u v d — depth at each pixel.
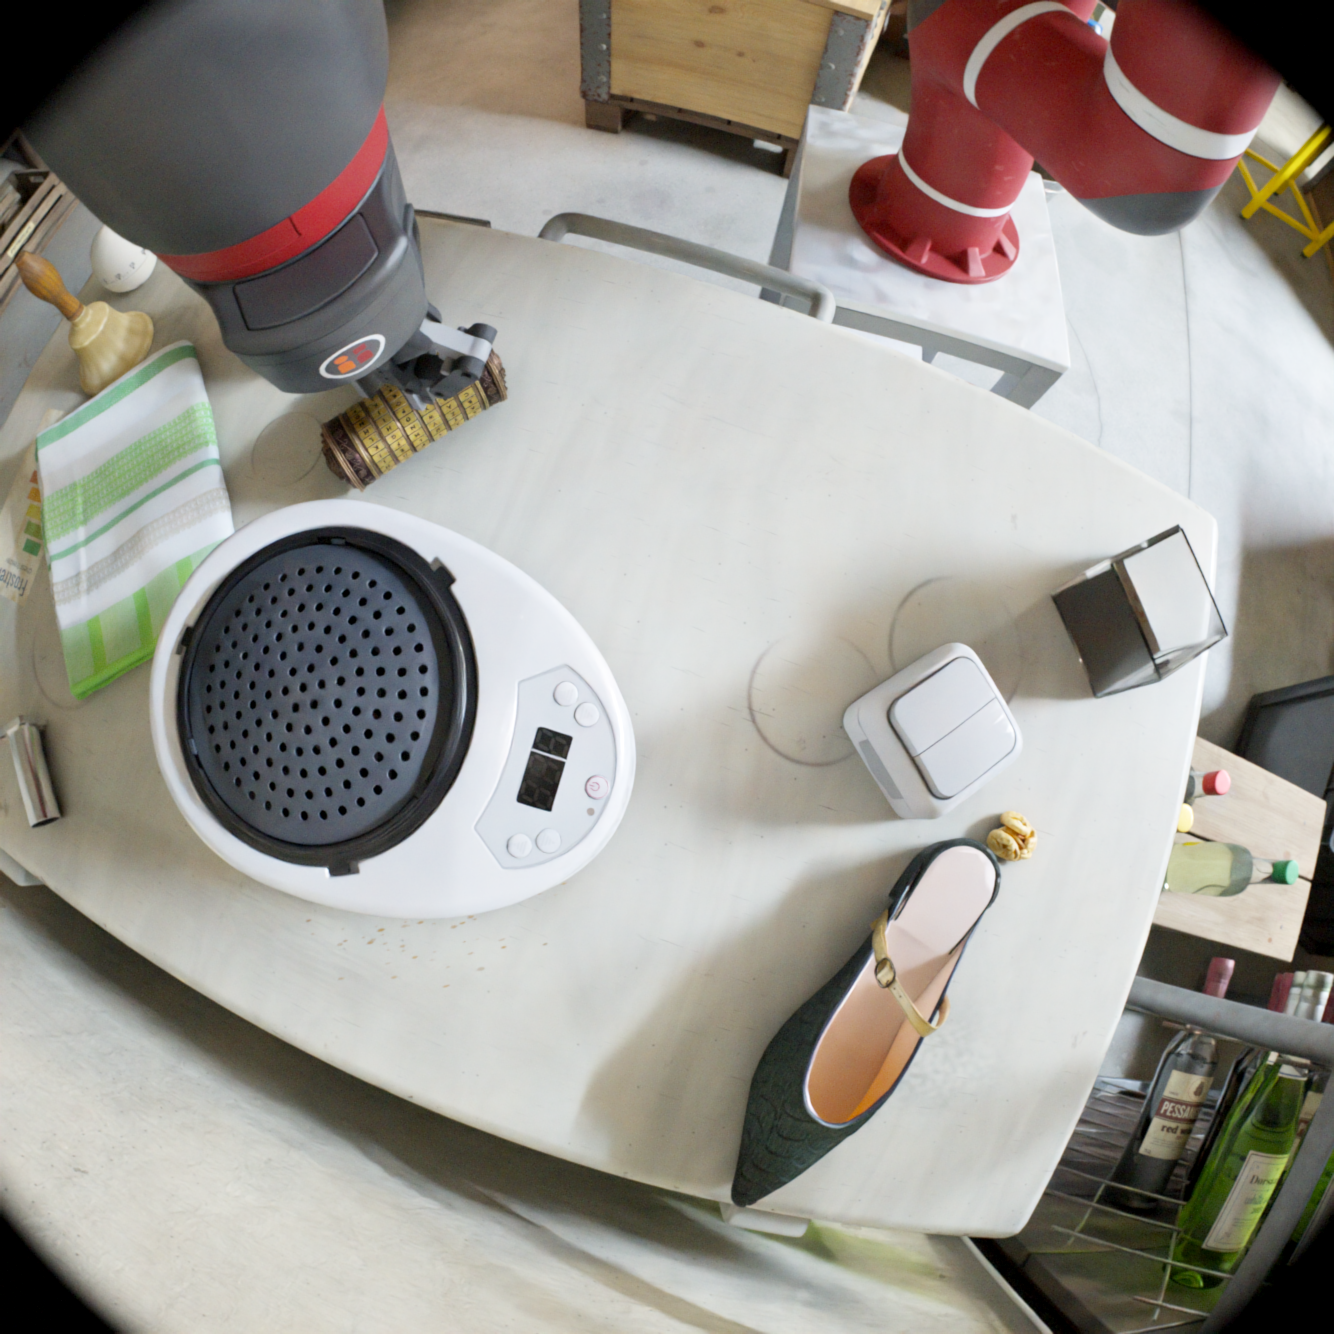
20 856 0.407
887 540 0.475
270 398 0.471
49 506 0.425
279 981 0.410
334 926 0.419
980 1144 0.414
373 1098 0.561
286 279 0.178
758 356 0.492
